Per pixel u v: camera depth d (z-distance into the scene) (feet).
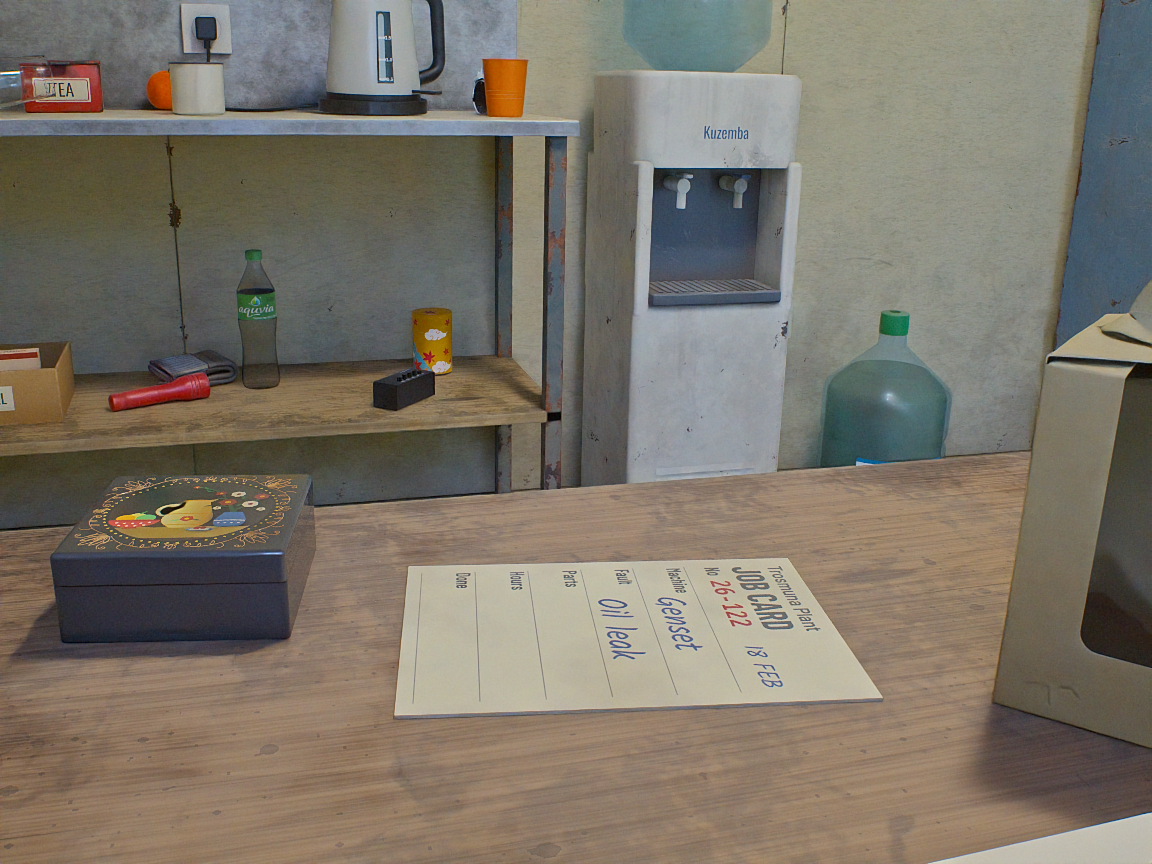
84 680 1.114
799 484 1.714
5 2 6.119
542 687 1.118
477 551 1.446
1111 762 1.012
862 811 0.940
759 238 6.908
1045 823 0.926
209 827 0.900
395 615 1.269
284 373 6.890
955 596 1.345
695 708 1.092
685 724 1.065
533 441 7.848
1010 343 8.697
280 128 5.345
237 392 6.458
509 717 1.070
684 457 6.836
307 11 6.565
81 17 6.247
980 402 8.786
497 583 1.347
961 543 1.503
